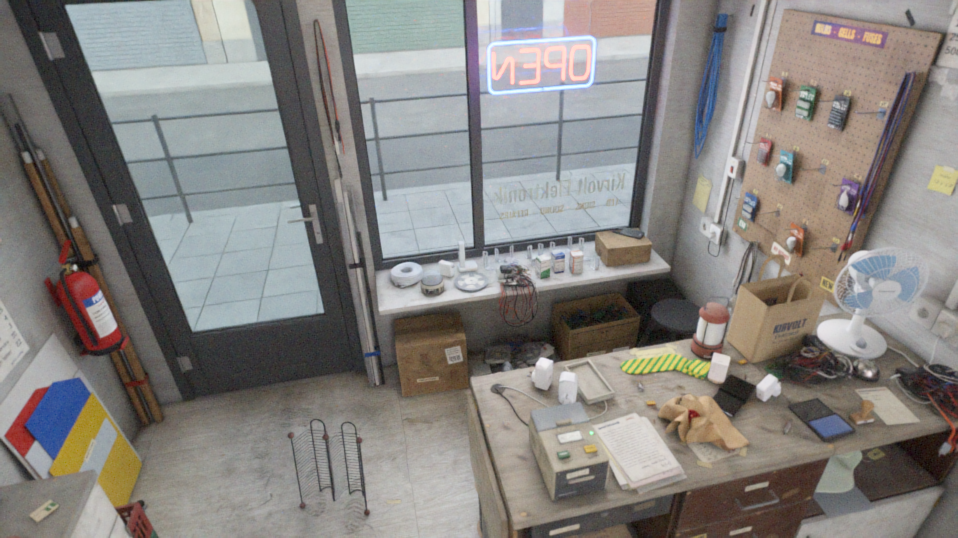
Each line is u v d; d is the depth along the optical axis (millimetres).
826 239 2164
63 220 2396
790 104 2248
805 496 1640
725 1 2578
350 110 2595
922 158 1763
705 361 1867
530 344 3300
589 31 2490
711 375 1766
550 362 1737
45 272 2330
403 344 2923
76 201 2437
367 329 3000
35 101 2209
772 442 1567
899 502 1803
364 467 2687
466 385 3128
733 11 2534
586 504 1412
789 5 2207
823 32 2040
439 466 2681
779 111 2299
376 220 2930
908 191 1825
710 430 1564
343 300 3001
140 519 2156
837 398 1706
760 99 2443
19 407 2043
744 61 2509
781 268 1854
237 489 2597
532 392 1761
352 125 2632
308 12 2266
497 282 2851
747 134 2559
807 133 2182
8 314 2066
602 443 1556
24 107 2211
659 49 2784
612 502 1424
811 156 2179
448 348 2964
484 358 3169
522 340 3237
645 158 3089
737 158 2622
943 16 1640
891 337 1951
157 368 2962
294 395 3124
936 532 1900
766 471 1517
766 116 2392
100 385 2628
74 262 2480
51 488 1554
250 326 2977
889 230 1914
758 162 2469
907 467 1895
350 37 2450
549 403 1718
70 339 2440
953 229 1699
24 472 2034
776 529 1706
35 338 2205
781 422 1629
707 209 2954
